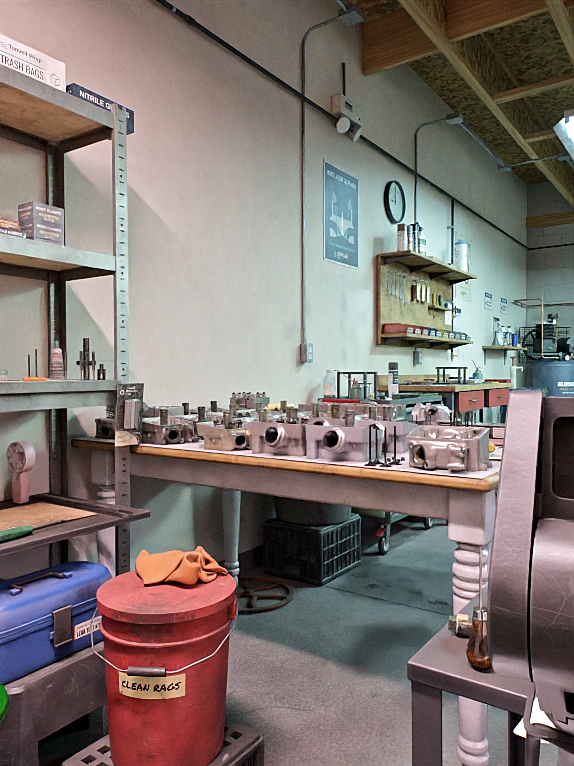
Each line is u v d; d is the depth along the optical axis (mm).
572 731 253
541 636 217
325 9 3616
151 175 2502
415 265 4502
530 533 233
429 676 689
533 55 4491
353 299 3929
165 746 1304
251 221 3048
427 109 4922
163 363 2562
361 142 4002
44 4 2103
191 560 1439
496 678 666
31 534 1562
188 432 1995
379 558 3231
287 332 3315
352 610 2532
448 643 750
